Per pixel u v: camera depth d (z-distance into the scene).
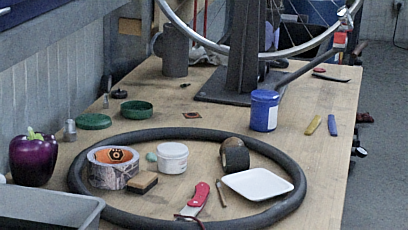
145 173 1.421
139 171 1.481
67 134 1.601
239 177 1.446
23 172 1.359
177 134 1.642
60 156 1.533
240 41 1.911
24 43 1.482
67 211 1.189
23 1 1.502
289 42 3.270
